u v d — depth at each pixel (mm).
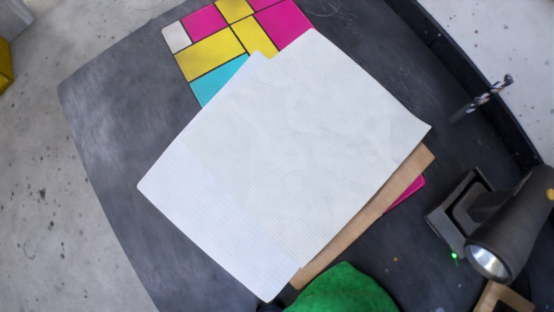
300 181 475
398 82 528
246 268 446
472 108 436
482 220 389
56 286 1241
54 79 1535
